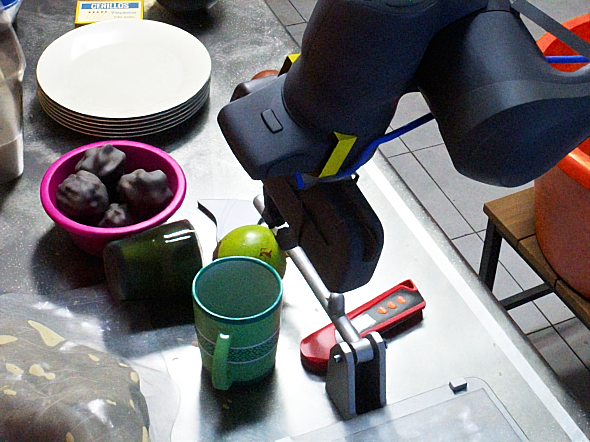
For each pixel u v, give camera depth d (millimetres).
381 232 913
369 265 923
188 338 1194
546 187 1932
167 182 1292
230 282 1166
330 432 1084
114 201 1327
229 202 1370
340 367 1100
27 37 1631
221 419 1109
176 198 1276
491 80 829
